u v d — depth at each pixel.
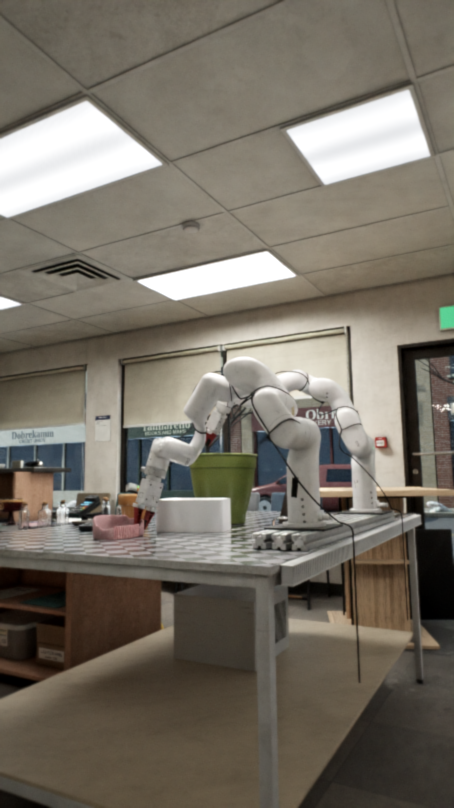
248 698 1.909
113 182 3.004
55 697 1.941
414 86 2.312
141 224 3.535
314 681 2.060
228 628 2.248
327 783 1.786
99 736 1.640
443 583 3.745
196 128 2.576
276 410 1.565
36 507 3.461
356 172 2.946
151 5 1.905
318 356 4.988
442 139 2.686
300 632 2.717
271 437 1.572
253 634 2.195
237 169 2.922
